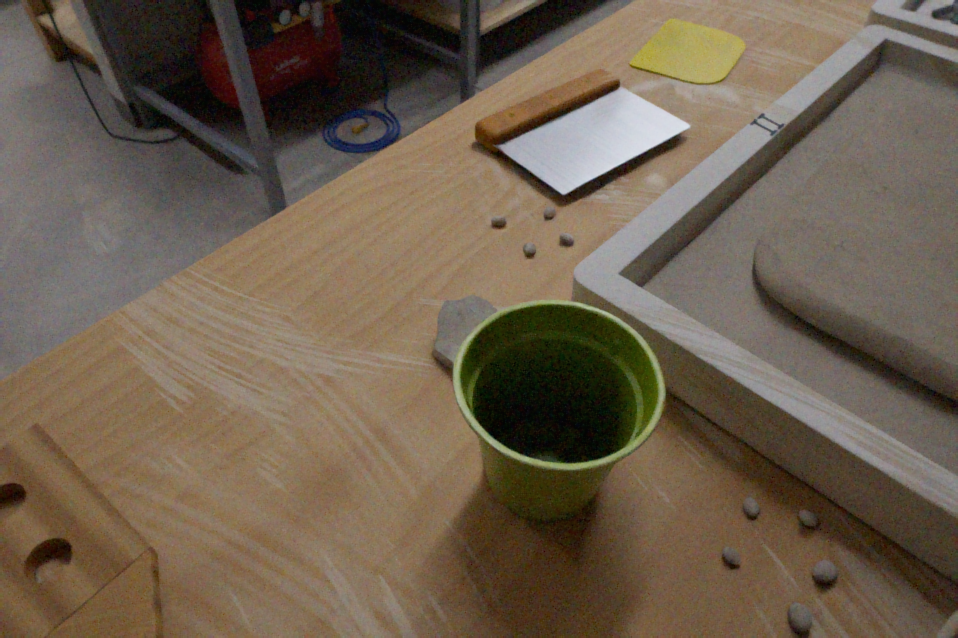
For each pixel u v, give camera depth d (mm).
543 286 449
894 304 378
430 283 450
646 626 306
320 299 439
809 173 494
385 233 483
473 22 1963
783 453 348
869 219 427
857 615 309
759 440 355
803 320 398
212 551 327
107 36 1847
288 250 470
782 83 627
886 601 314
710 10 729
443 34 2203
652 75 635
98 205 1823
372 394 390
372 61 2356
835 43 682
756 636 303
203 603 311
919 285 388
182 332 420
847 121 541
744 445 369
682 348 355
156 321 426
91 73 2291
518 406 363
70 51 2355
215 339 416
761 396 334
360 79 2274
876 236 415
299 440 369
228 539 331
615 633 304
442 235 482
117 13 1854
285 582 318
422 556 327
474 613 309
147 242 1726
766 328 393
